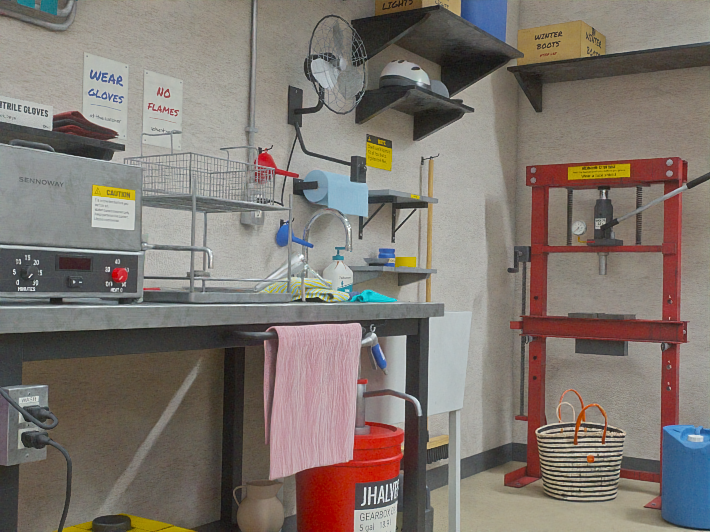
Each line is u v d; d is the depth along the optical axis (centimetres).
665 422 409.5
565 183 433.4
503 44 380.5
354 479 231.8
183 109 277.2
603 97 466.6
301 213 328.3
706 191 437.0
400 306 232.7
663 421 410.0
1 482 138.0
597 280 465.6
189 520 280.7
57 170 151.3
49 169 149.9
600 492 398.3
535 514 373.0
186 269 278.8
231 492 284.7
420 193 402.4
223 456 286.8
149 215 265.7
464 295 440.0
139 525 187.0
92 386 248.4
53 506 237.8
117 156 255.2
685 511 355.9
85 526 185.3
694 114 441.1
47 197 149.6
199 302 178.4
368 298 237.0
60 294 152.0
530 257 449.1
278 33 316.2
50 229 150.2
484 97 457.3
